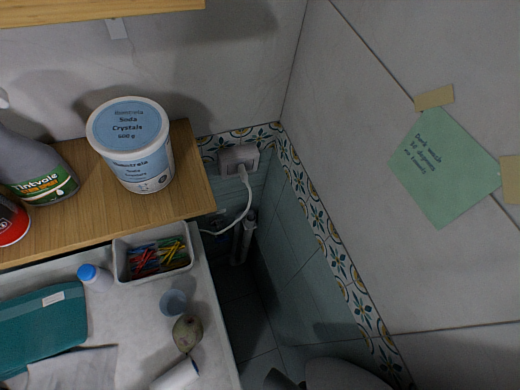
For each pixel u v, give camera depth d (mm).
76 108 480
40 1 172
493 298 286
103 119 406
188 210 479
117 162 398
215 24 439
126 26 399
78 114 491
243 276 1639
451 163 291
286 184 760
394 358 478
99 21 382
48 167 403
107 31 396
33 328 651
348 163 465
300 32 503
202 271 795
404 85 323
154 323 721
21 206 456
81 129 519
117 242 753
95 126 399
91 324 707
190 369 637
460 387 357
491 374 310
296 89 571
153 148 393
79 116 495
